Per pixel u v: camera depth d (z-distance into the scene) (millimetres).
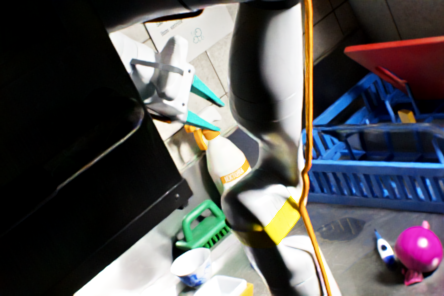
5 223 741
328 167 1710
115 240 905
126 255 1769
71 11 872
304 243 1249
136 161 921
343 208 1735
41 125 853
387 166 1589
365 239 1597
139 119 833
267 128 1072
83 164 789
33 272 850
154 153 935
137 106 839
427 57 1742
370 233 1608
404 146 1729
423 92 1935
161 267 1822
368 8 2166
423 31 2087
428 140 1640
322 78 2107
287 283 1227
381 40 2195
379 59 1826
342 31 2185
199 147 1910
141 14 1000
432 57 1735
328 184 1747
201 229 1826
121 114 819
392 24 2141
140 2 983
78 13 877
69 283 873
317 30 2129
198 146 1909
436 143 1615
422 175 1539
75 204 877
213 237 1814
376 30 2188
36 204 760
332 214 1733
